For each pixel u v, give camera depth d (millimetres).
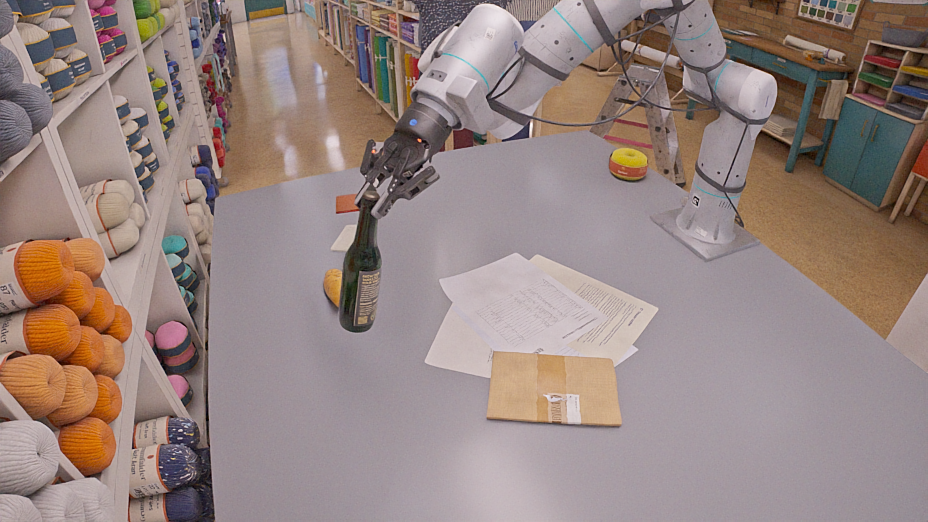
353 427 730
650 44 5127
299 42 7736
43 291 454
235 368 826
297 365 834
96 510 411
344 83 5217
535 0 2355
